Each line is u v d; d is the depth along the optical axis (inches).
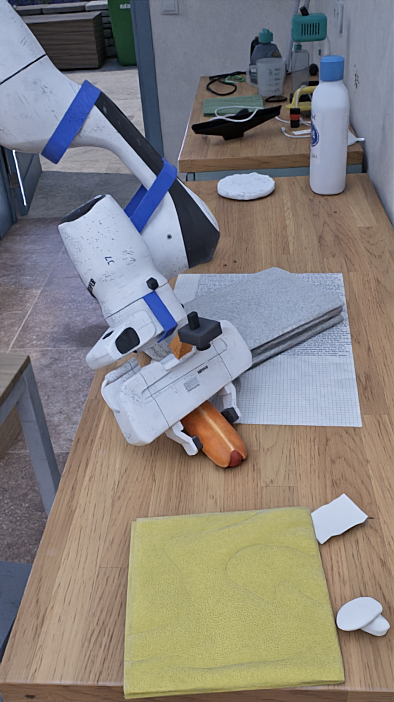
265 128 73.61
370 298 42.91
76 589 25.70
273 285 41.96
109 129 30.10
